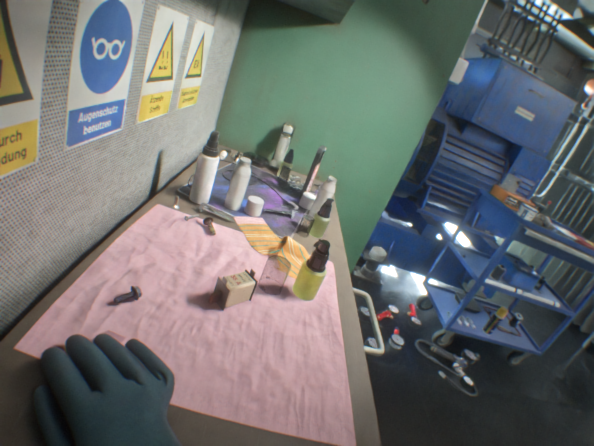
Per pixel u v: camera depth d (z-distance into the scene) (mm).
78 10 270
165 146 651
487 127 2157
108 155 434
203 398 312
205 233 572
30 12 214
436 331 2017
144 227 523
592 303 2608
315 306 503
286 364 387
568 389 1904
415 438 1270
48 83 271
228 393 327
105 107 383
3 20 189
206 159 612
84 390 235
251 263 542
